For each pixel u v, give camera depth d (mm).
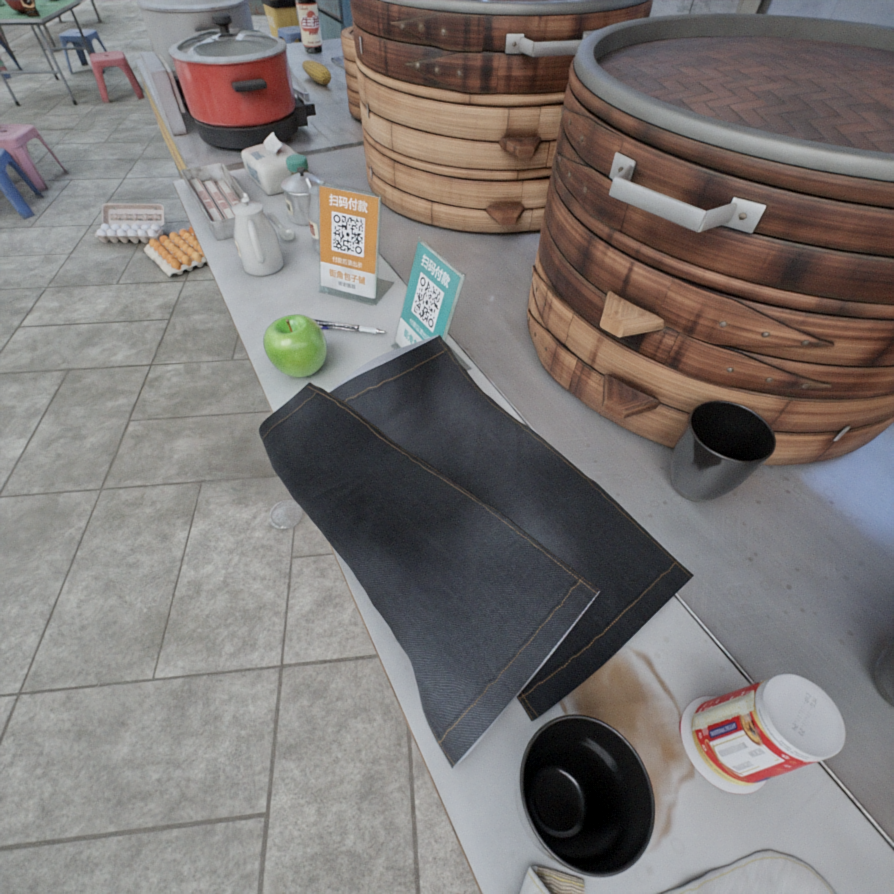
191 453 1566
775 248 399
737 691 366
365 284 776
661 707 421
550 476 572
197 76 1050
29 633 1202
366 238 738
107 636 1200
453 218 909
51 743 1056
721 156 382
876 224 363
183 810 985
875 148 384
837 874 353
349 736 1071
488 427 620
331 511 511
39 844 950
